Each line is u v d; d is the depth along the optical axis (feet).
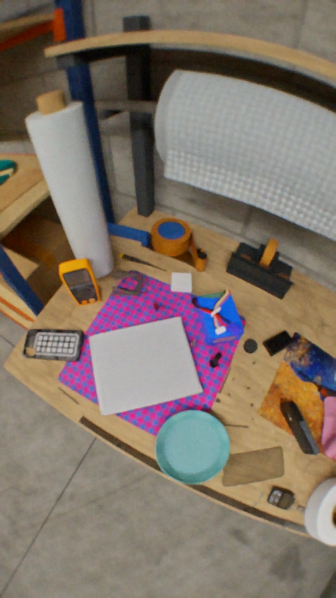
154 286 2.050
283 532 3.464
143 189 2.086
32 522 3.543
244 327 1.904
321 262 1.913
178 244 2.036
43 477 3.923
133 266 2.143
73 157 1.017
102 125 1.742
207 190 1.960
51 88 1.444
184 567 3.281
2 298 3.201
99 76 1.258
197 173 1.849
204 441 1.567
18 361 1.800
